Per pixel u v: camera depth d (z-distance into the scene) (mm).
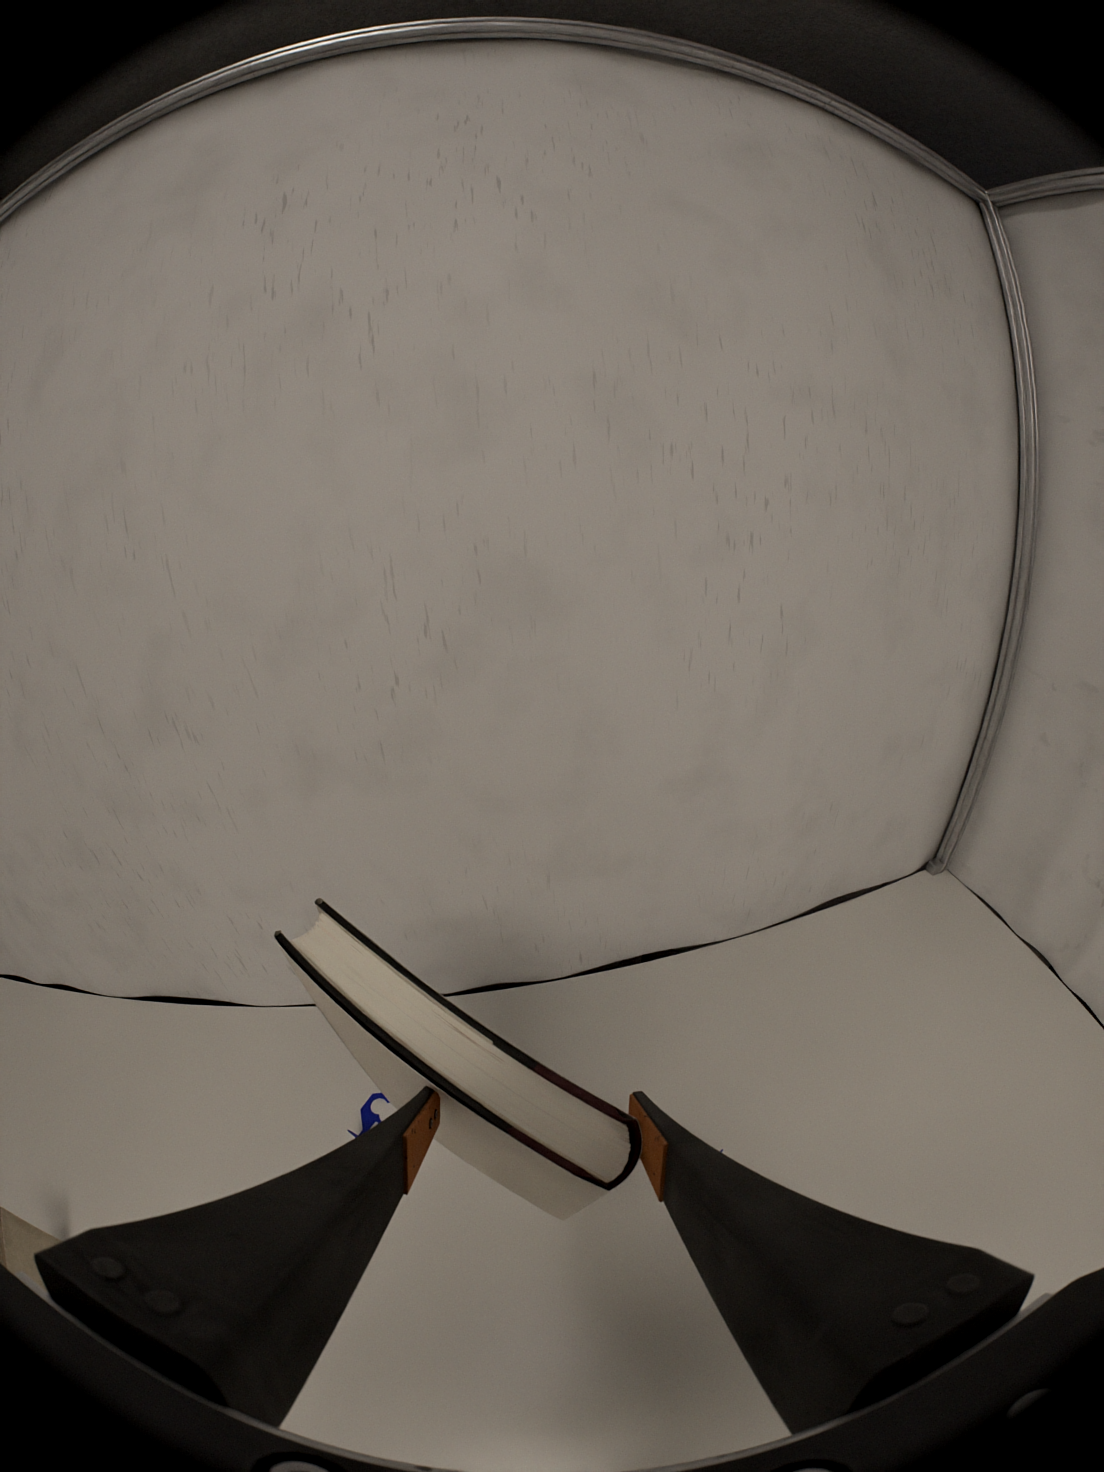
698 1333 160
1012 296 219
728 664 384
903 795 509
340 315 216
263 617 298
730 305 253
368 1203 59
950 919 491
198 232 149
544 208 200
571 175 186
